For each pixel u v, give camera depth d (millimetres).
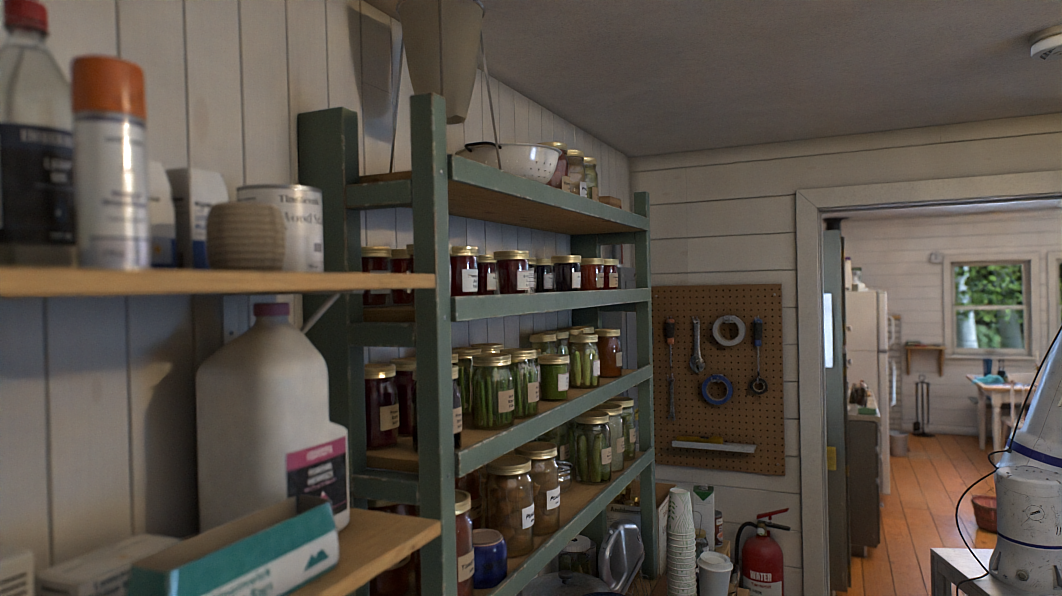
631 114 2063
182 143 873
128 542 748
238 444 785
